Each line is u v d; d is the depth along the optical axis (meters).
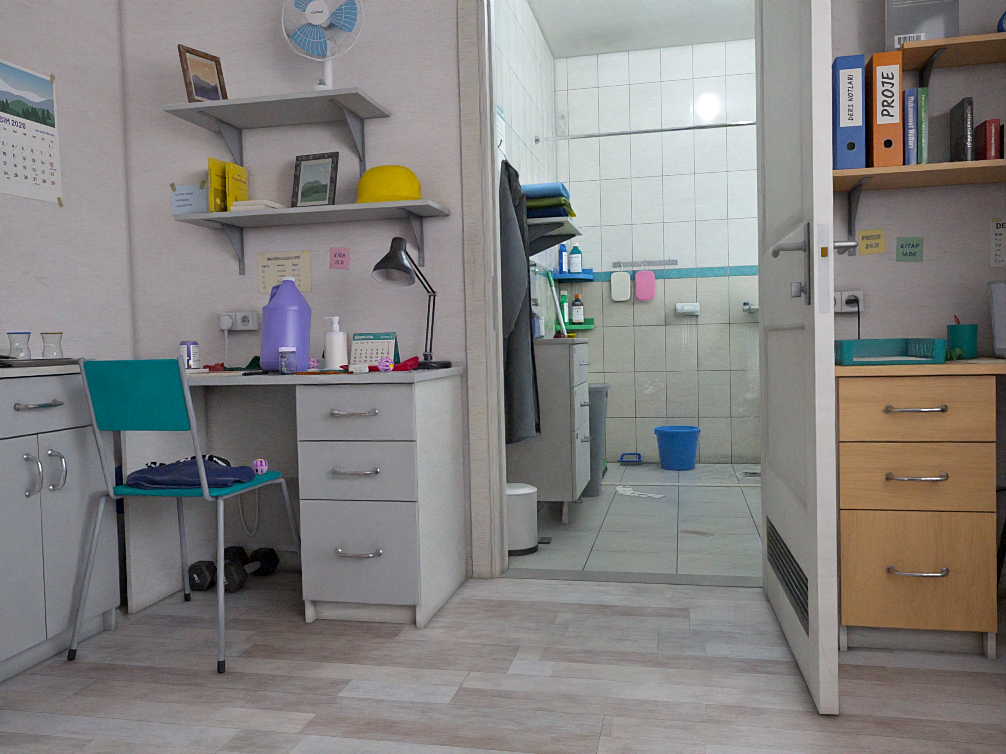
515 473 3.727
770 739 1.703
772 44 2.301
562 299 5.354
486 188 2.857
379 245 2.949
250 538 3.104
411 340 2.937
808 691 1.925
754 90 5.209
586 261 5.477
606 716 1.823
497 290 2.908
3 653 2.052
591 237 5.463
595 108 5.424
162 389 2.140
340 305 2.990
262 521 3.091
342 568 2.438
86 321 2.926
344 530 2.432
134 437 2.637
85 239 2.929
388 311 2.951
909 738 1.694
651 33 5.058
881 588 2.120
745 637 2.276
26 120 2.674
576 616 2.481
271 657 2.218
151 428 2.183
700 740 1.705
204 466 2.376
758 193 2.624
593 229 5.459
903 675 2.002
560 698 1.920
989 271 2.532
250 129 3.037
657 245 5.374
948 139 2.541
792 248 1.814
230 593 2.802
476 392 2.881
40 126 2.731
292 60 2.991
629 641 2.267
